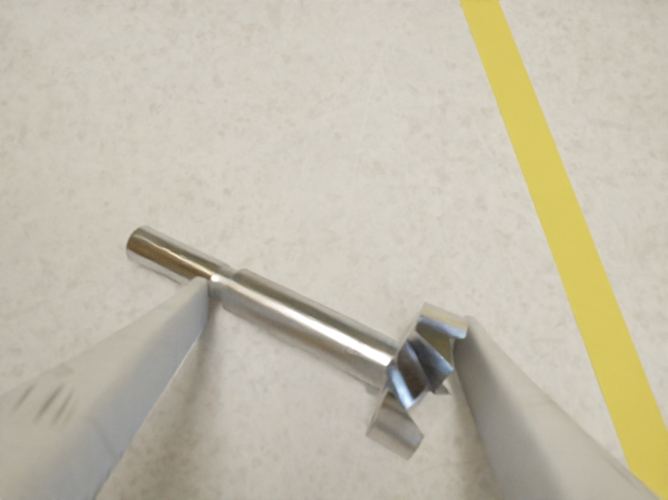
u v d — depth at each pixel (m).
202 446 0.113
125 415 0.072
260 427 0.115
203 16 0.151
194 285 0.107
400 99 0.145
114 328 0.121
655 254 0.134
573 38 0.156
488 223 0.135
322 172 0.137
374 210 0.134
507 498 0.075
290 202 0.133
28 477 0.050
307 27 0.151
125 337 0.080
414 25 0.154
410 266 0.130
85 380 0.067
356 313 0.125
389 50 0.150
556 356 0.124
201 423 0.115
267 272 0.127
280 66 0.147
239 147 0.138
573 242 0.134
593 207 0.138
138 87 0.142
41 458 0.053
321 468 0.113
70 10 0.149
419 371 0.101
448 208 0.135
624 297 0.130
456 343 0.113
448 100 0.146
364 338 0.103
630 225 0.137
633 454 0.118
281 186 0.135
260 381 0.119
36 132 0.136
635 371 0.124
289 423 0.116
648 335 0.127
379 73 0.148
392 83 0.147
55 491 0.054
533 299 0.129
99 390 0.066
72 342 0.119
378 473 0.114
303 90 0.144
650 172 0.142
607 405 0.121
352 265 0.129
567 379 0.123
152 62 0.145
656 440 0.119
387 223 0.133
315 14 0.153
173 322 0.091
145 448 0.113
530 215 0.136
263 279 0.112
